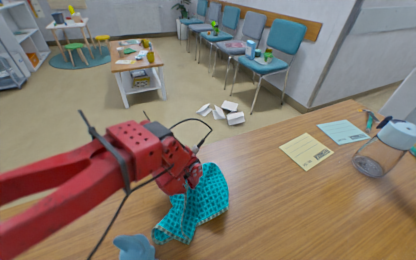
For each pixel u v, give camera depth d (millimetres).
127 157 137
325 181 376
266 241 287
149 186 358
